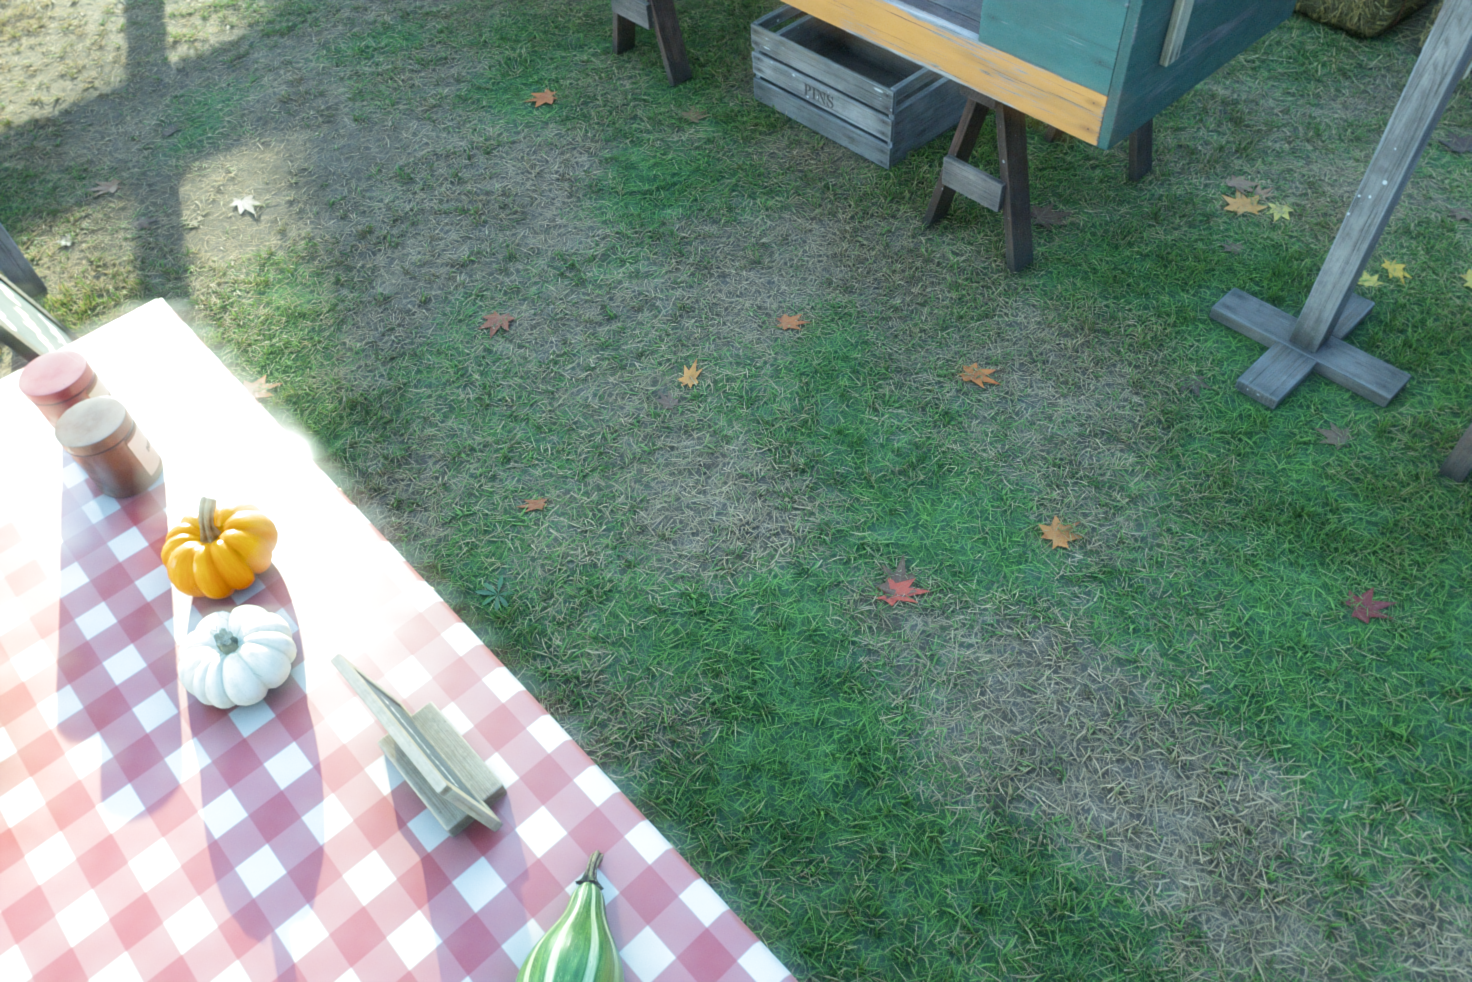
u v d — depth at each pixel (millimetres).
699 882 756
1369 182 1951
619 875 760
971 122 2327
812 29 2988
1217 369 2257
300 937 745
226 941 746
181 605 926
